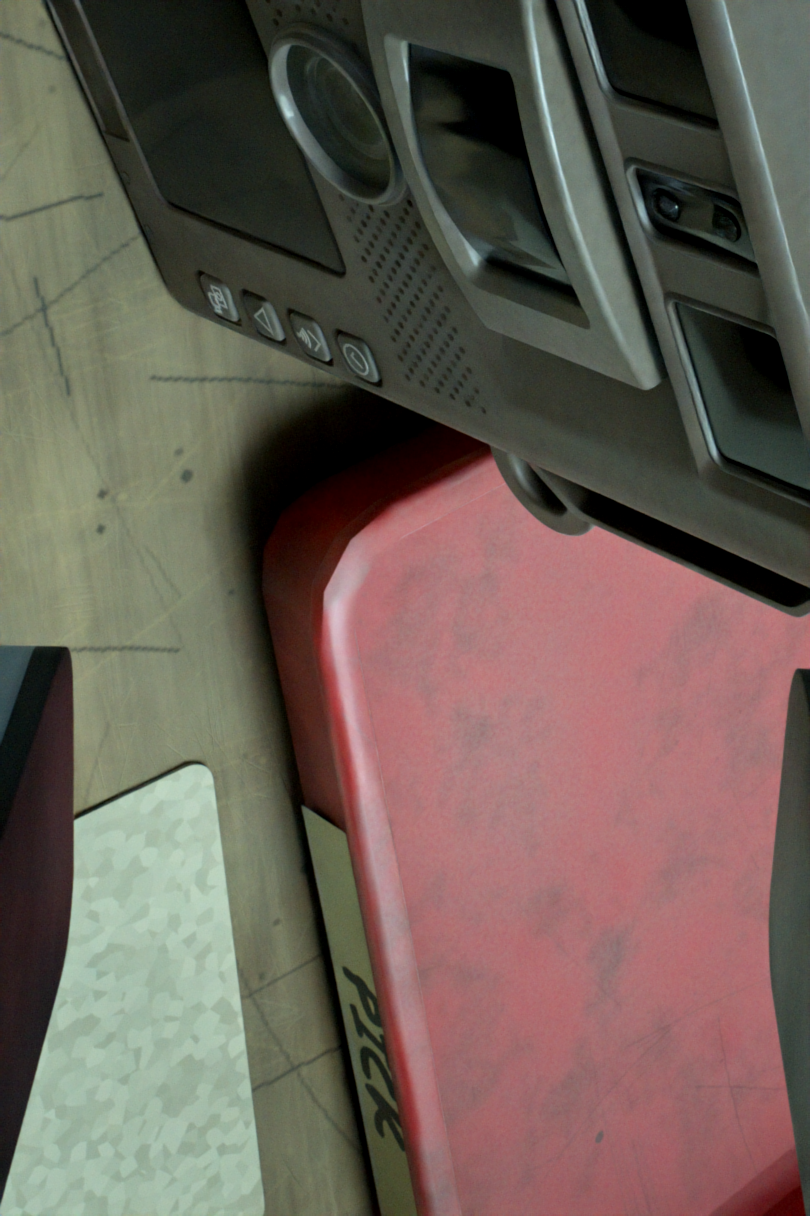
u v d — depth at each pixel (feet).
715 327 0.887
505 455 1.099
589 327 0.917
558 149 0.864
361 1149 1.437
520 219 0.901
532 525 1.388
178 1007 1.320
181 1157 1.347
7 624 1.199
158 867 1.289
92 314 1.187
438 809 1.394
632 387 0.951
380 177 0.989
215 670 1.286
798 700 0.517
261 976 1.357
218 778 1.304
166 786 1.279
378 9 0.904
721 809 1.551
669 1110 1.587
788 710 0.531
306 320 1.110
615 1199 1.573
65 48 1.144
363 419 1.309
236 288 1.144
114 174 1.176
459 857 1.413
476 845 1.420
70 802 0.527
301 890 1.360
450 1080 1.452
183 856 1.298
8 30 1.124
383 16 0.903
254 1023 1.362
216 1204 1.371
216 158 1.089
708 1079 1.605
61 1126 1.290
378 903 1.264
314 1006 1.387
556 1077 1.511
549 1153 1.523
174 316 1.217
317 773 1.298
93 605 1.228
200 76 1.057
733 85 0.796
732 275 0.858
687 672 1.501
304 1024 1.386
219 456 1.254
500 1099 1.483
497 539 1.373
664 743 1.502
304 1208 1.420
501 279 0.951
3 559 1.188
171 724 1.276
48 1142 1.287
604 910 1.503
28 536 1.194
